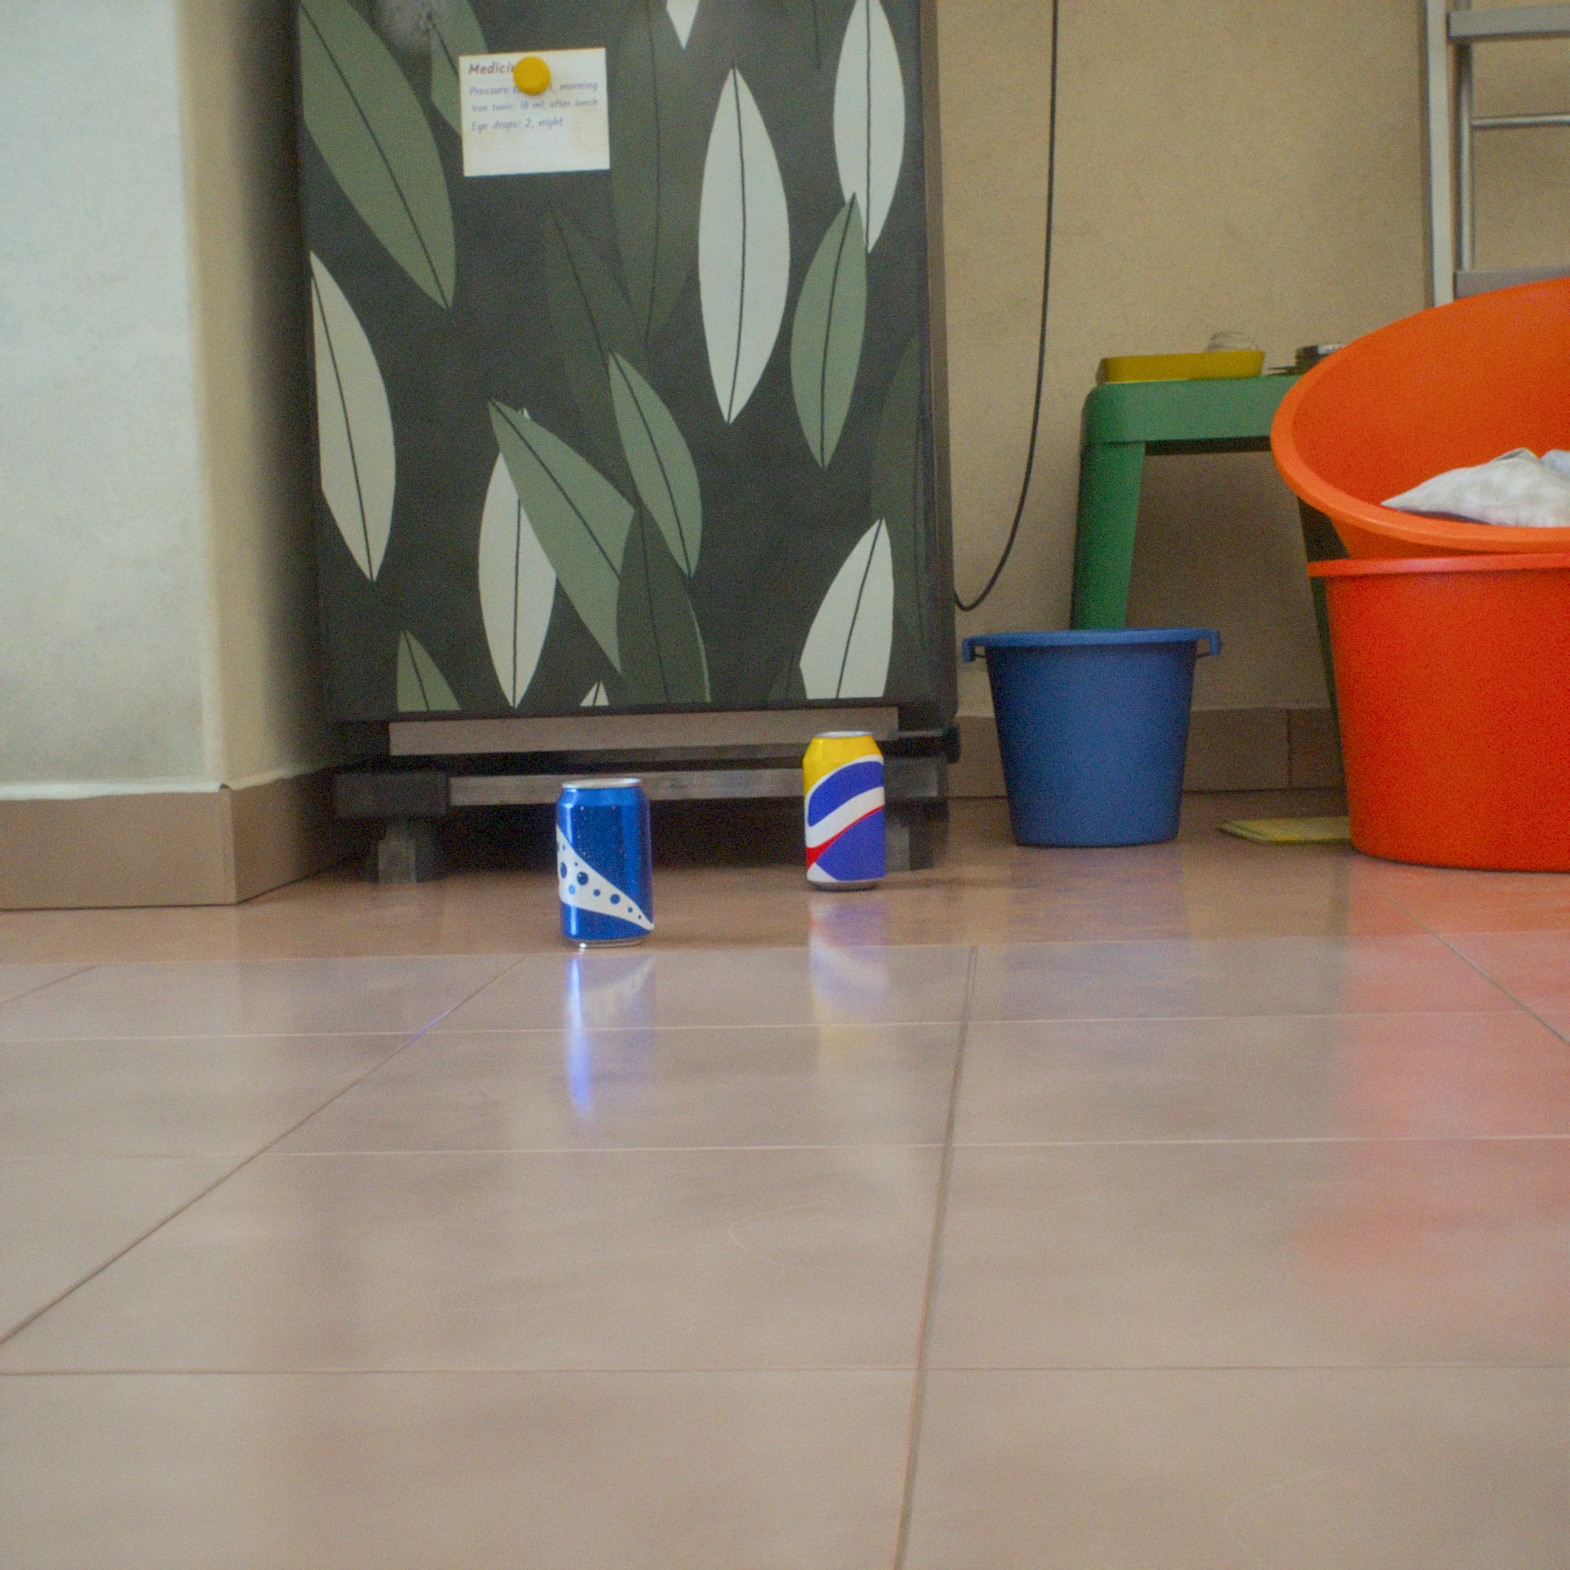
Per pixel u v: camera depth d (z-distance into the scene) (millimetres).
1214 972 1513
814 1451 683
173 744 2055
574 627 2110
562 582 2108
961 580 2884
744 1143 1077
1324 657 2801
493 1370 768
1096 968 1546
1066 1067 1225
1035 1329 789
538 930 1827
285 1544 628
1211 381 2491
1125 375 2533
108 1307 852
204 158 2046
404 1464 684
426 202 2093
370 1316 830
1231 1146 1039
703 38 2061
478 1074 1261
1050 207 2710
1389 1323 782
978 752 2890
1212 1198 951
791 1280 856
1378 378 2297
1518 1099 1112
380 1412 729
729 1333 796
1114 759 2260
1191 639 2262
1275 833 2274
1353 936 1649
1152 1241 891
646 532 2098
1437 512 2027
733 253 2072
